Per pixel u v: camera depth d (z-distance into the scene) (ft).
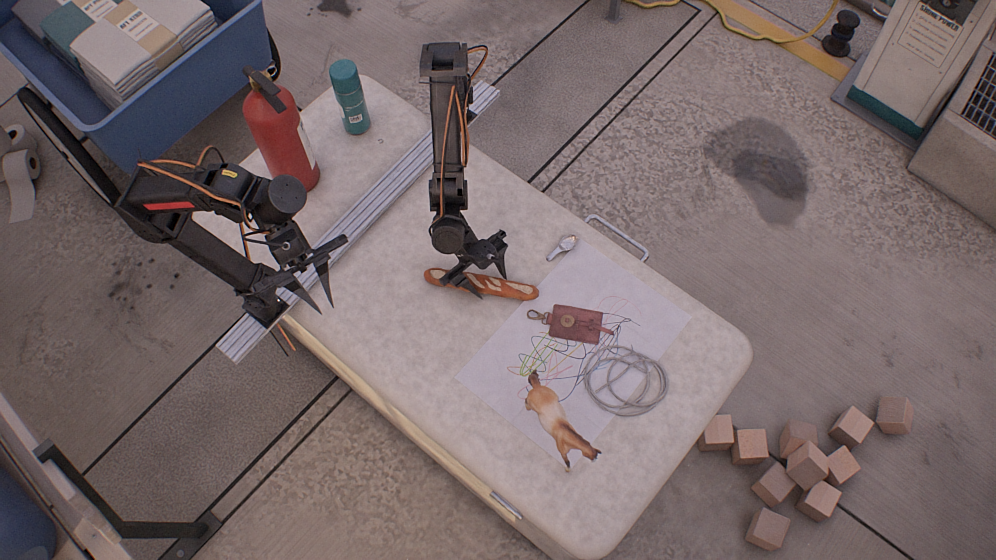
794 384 7.014
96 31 6.639
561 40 9.139
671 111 8.586
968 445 6.638
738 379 5.063
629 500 4.638
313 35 9.304
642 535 6.413
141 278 7.732
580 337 5.142
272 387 7.138
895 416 6.495
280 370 7.218
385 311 5.283
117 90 6.435
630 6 9.406
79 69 7.051
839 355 7.135
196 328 7.447
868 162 8.209
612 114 8.579
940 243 7.693
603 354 5.092
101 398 7.106
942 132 7.430
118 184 8.319
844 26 8.579
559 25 9.261
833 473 6.338
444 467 6.533
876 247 7.690
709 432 6.556
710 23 9.253
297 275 5.356
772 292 7.478
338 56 9.115
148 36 6.578
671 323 5.184
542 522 4.637
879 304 7.377
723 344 5.101
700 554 6.313
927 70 7.548
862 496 6.477
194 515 6.563
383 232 5.583
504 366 5.071
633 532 6.428
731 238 7.782
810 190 8.043
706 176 8.153
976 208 7.758
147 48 6.504
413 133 6.006
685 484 6.611
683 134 8.427
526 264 5.429
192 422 6.982
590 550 4.534
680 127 8.475
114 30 6.647
